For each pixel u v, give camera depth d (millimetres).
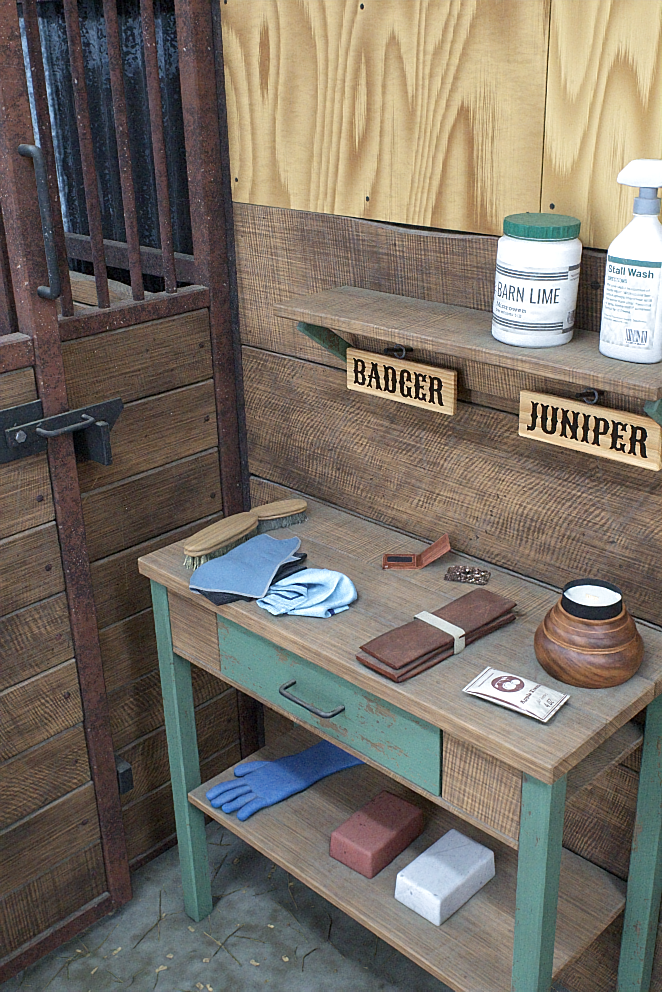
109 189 2453
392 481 1991
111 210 2472
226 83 1981
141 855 2406
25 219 1693
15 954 2093
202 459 2226
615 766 1650
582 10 1452
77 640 1993
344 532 2019
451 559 1905
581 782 1598
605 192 1510
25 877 2063
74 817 2113
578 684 1520
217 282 2121
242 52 1928
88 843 2159
